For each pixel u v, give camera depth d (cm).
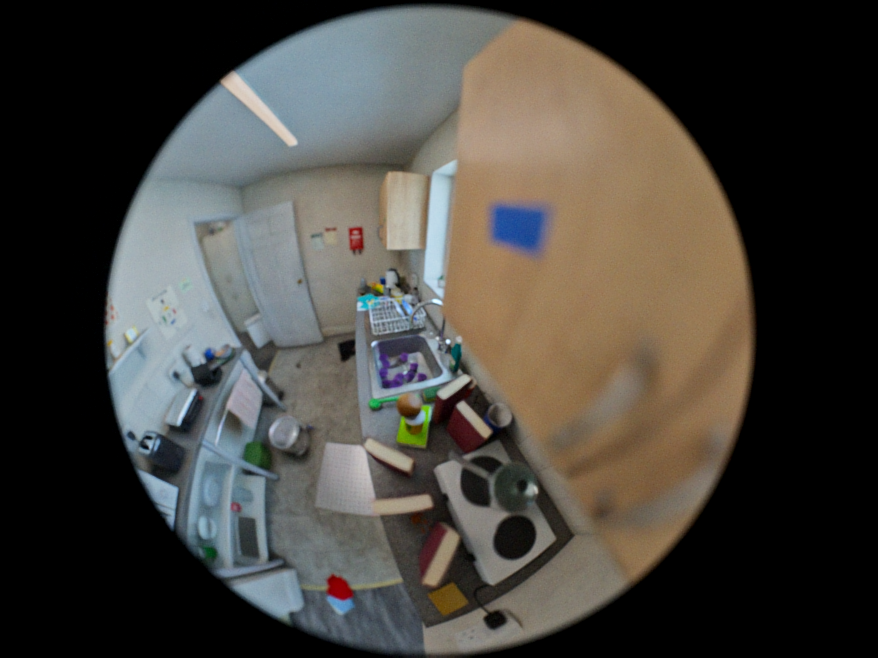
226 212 72.1
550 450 11.2
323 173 120.5
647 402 5.7
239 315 203.7
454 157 63.8
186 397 30.8
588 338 11.1
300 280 168.9
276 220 119.1
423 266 137.1
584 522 20.5
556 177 9.5
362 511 78.8
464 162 20.5
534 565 16.5
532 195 12.8
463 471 44.0
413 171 122.9
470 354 88.6
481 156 16.8
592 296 10.2
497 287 21.9
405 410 50.9
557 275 13.2
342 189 141.3
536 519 27.8
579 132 5.0
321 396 158.9
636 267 6.2
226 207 69.7
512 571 14.9
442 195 102.4
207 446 30.9
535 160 10.4
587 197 7.8
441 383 84.7
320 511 69.9
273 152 54.8
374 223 180.8
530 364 18.2
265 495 61.4
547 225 12.5
